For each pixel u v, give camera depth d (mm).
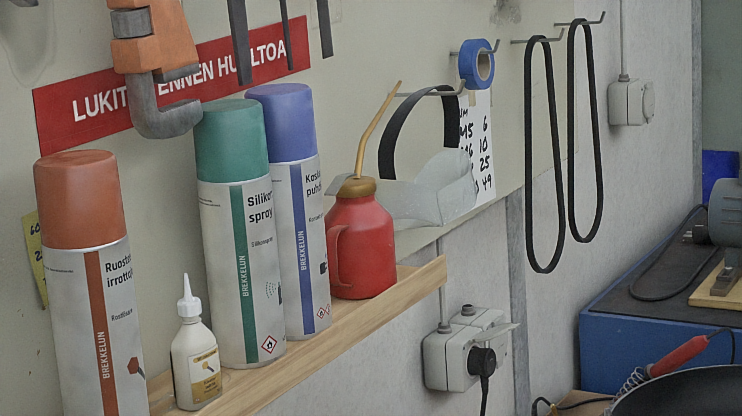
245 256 1215
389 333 1721
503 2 1829
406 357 1765
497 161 1849
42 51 1090
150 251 1224
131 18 1098
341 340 1299
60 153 1064
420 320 1792
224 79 1299
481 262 1942
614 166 2384
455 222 1751
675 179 2688
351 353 1642
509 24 1850
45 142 1098
